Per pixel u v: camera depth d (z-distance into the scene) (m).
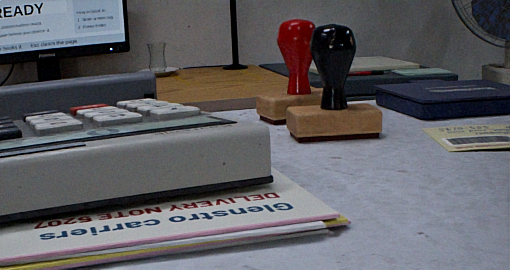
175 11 2.005
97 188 0.281
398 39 2.159
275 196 0.294
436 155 0.376
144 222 0.272
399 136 0.421
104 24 1.838
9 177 0.269
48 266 0.249
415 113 0.468
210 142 0.289
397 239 0.264
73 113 0.410
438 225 0.276
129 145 0.280
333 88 0.411
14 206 0.274
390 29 2.143
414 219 0.284
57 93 1.398
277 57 2.107
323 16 2.091
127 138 0.289
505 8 1.905
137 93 1.432
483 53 2.229
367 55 2.158
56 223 0.278
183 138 0.286
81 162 0.276
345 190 0.324
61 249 0.251
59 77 1.898
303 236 0.273
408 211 0.293
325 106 0.416
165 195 0.290
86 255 0.253
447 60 2.213
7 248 0.255
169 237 0.257
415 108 0.467
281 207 0.280
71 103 1.413
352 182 0.336
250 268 0.247
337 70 0.404
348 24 2.113
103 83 1.409
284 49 0.459
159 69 1.998
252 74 1.884
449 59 2.213
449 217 0.284
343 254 0.254
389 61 1.951
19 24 1.801
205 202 0.291
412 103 0.470
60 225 0.275
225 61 2.082
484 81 0.530
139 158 0.282
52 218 0.284
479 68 2.244
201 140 0.288
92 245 0.253
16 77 1.980
